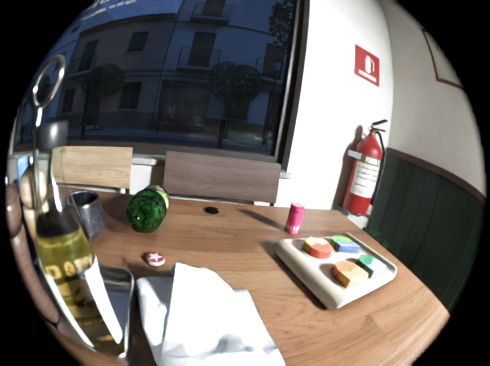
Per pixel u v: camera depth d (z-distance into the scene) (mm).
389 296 269
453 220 597
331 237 441
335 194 1156
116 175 811
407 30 671
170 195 971
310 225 517
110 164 799
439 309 187
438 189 730
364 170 982
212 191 912
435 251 692
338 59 916
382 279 298
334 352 176
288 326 222
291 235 455
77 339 108
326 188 1131
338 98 986
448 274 540
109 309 126
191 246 359
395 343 162
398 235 995
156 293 219
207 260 331
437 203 731
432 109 729
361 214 1037
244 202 1057
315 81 937
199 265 315
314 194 1125
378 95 1025
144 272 269
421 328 166
